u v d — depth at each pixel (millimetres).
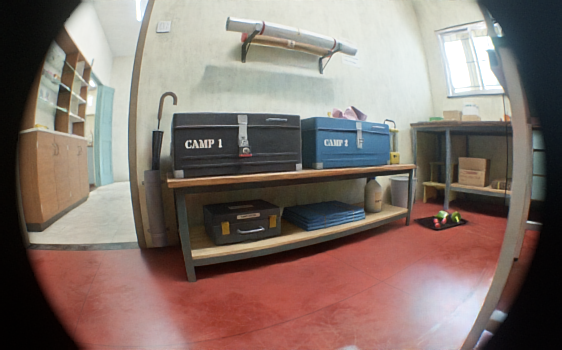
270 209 1162
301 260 1171
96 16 2269
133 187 1195
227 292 867
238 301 806
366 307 724
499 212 1512
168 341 531
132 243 1291
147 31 1111
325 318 691
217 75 1361
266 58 1492
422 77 2363
